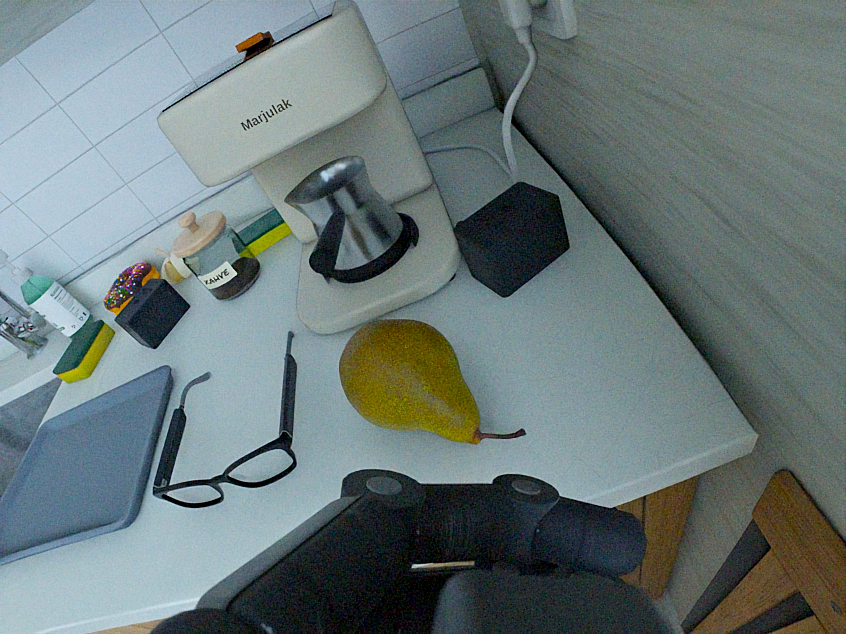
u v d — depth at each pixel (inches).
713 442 9.33
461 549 3.50
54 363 27.41
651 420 10.31
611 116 12.09
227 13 20.83
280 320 19.16
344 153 17.98
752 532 12.00
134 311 21.17
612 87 11.16
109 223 27.64
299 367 16.62
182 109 11.44
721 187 8.23
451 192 20.71
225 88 11.24
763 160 6.67
